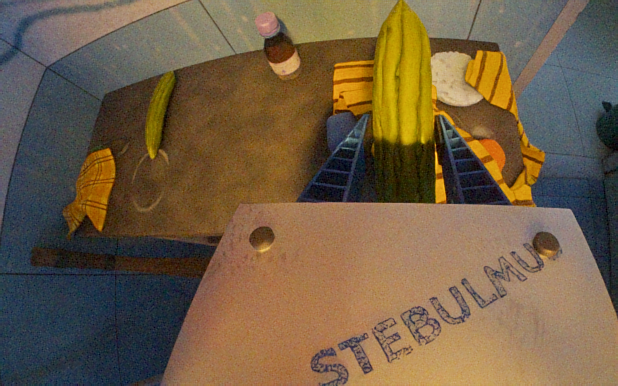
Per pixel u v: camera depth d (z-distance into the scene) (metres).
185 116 0.412
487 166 0.328
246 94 0.410
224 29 0.362
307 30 0.394
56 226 0.377
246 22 0.357
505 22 0.359
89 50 0.311
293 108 0.402
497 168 0.331
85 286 0.447
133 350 0.572
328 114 0.397
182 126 0.410
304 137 0.394
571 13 0.312
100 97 0.449
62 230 0.392
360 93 0.349
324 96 0.402
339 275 0.052
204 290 0.051
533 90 1.202
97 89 0.420
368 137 0.133
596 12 1.282
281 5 0.334
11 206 0.276
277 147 0.394
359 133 0.134
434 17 0.368
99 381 0.441
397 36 0.117
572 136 1.162
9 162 0.265
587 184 1.128
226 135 0.401
